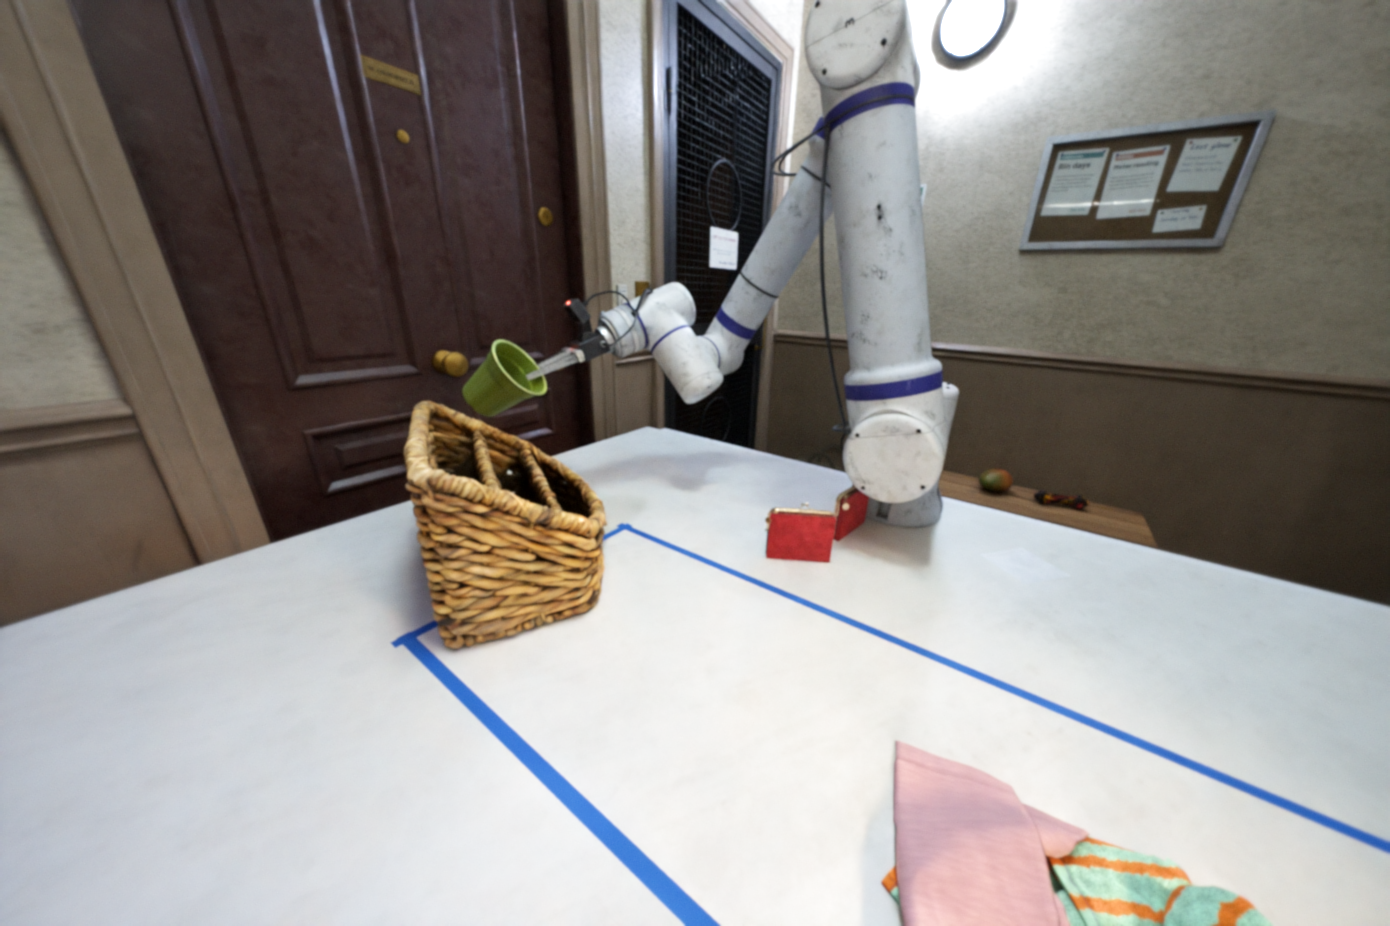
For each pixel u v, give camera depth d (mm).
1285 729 515
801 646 611
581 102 1243
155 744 456
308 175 883
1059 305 1807
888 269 681
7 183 603
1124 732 504
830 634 635
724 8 1616
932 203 1947
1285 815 427
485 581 559
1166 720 521
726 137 2203
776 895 358
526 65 1165
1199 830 412
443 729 481
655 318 926
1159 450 1762
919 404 718
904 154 645
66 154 625
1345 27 1284
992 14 1630
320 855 373
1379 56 1267
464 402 1235
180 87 734
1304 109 1360
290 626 616
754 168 2020
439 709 504
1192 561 854
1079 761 471
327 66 870
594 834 393
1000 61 1702
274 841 381
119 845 375
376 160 958
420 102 1000
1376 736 510
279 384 916
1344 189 1360
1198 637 653
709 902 352
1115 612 700
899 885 354
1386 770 472
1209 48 1425
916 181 665
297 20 824
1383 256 1356
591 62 1229
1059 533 934
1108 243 1660
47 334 653
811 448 2604
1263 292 1504
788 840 394
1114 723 515
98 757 442
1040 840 354
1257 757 481
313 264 919
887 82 620
